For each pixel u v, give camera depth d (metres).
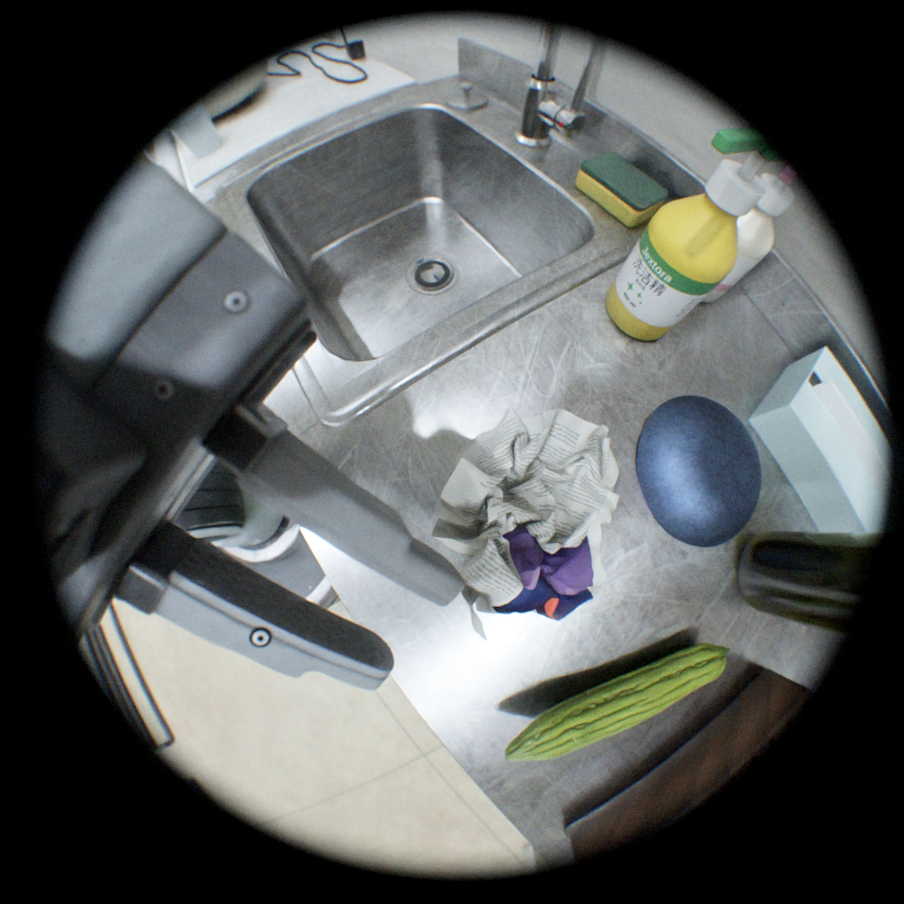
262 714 0.905
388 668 0.089
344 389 0.259
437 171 0.469
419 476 0.245
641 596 0.222
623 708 0.175
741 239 0.197
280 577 0.605
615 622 0.218
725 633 0.211
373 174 0.433
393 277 0.485
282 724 0.899
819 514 0.219
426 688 0.209
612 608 0.220
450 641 0.218
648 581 0.224
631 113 0.262
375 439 0.251
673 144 0.252
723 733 0.175
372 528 0.077
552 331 0.271
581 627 0.218
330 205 0.439
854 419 0.182
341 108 0.376
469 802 0.834
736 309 0.279
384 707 0.922
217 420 0.055
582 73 0.217
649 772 0.185
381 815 0.819
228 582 0.071
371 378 0.260
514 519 0.209
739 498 0.208
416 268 0.488
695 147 0.235
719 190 0.134
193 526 0.379
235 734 0.881
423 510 0.239
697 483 0.212
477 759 0.195
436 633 0.219
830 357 0.213
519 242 0.434
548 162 0.324
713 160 0.229
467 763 0.195
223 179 0.340
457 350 0.263
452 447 0.249
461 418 0.254
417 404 0.257
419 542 0.099
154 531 0.065
